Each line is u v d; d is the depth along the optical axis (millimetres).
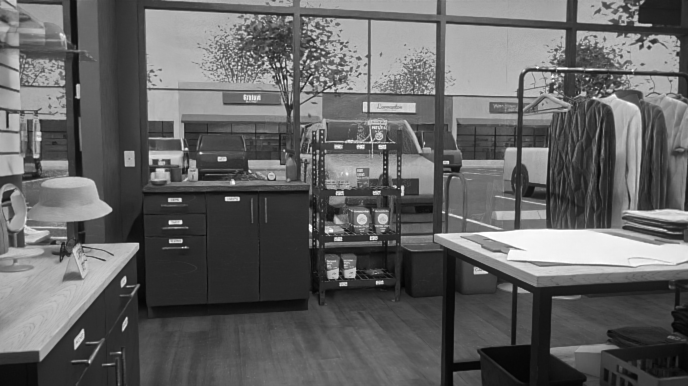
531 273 1607
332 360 3072
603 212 2544
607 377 2064
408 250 4339
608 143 2532
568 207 2810
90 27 3496
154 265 3724
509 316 3890
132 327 2106
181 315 3855
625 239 2163
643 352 2093
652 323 3734
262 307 3962
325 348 3257
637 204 2727
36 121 1987
